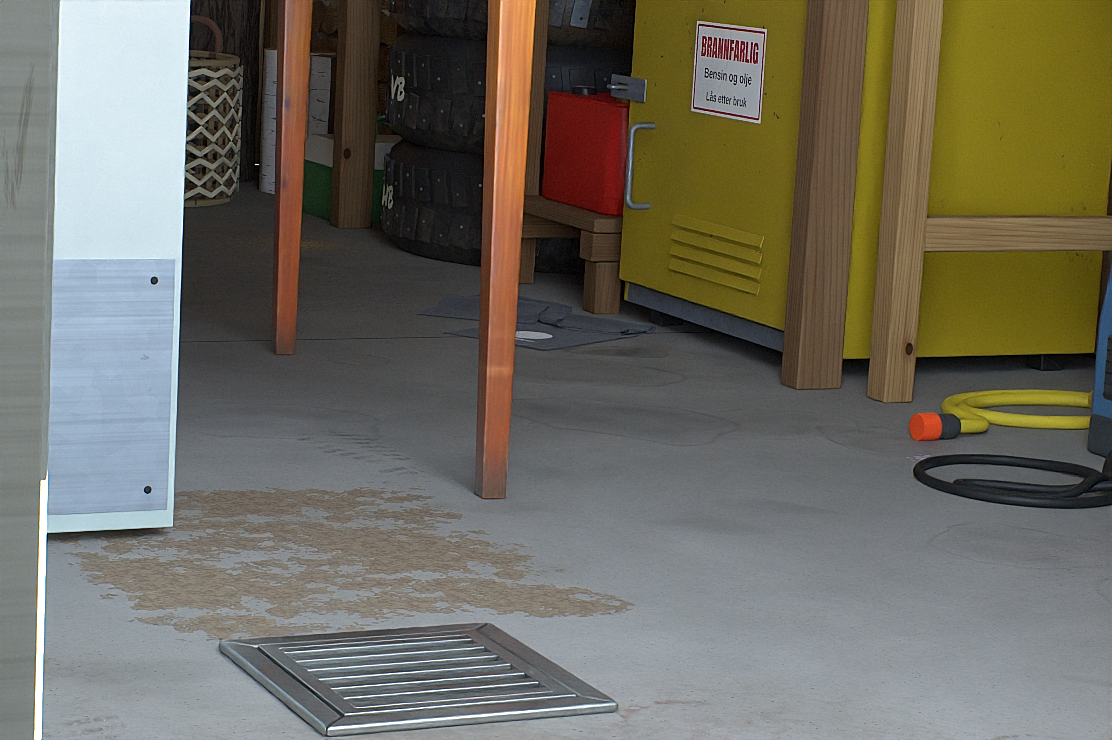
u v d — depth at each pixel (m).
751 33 3.719
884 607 2.450
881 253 3.516
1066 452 3.251
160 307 2.507
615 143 4.165
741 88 3.748
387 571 2.479
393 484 2.854
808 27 3.534
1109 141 3.803
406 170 4.706
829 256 3.568
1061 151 3.770
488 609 2.364
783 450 3.163
